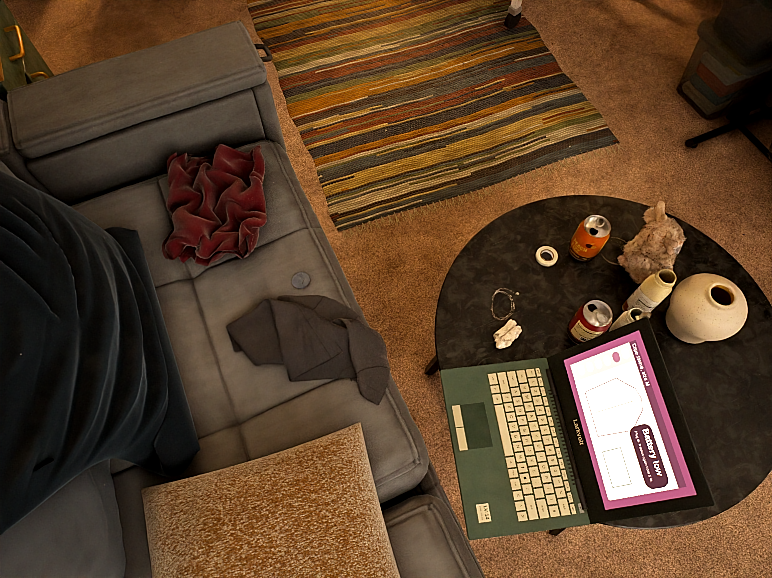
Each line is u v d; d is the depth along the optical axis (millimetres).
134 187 1260
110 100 1159
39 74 1452
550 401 1041
